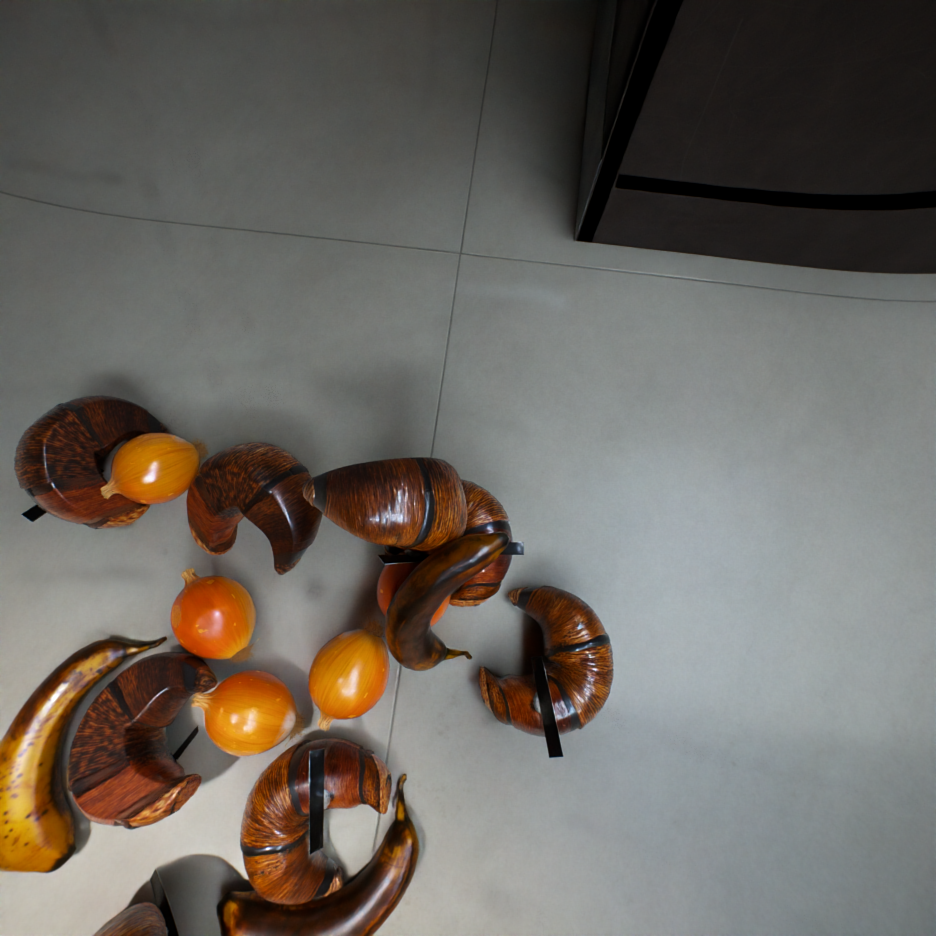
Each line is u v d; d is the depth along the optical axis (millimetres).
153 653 469
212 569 485
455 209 564
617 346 530
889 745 452
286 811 384
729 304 539
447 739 454
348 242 556
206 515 445
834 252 521
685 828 438
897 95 383
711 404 517
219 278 548
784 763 449
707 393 519
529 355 528
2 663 469
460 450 508
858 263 533
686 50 355
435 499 339
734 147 418
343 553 487
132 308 541
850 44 355
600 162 450
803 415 514
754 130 403
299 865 394
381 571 441
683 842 436
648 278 546
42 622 475
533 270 548
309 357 529
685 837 437
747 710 457
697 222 504
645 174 456
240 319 538
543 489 499
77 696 437
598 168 456
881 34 353
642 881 430
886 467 503
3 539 491
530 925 424
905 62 367
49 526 494
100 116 589
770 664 465
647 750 451
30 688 464
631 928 424
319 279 547
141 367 527
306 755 404
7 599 480
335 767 398
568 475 502
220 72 602
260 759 451
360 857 434
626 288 543
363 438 511
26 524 494
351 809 442
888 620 473
